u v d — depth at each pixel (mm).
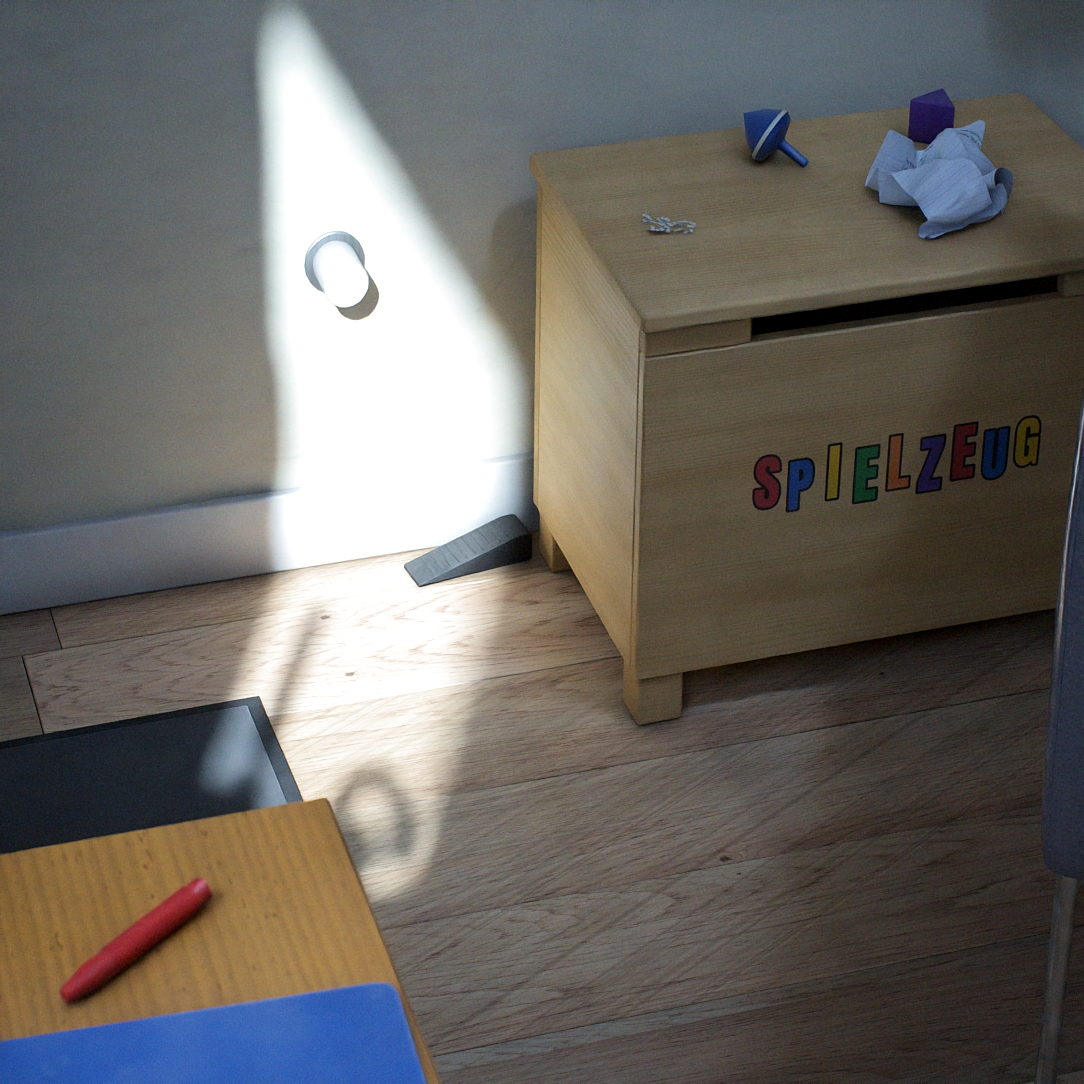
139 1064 1188
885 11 2994
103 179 2828
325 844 1311
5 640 2950
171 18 2778
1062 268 2731
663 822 2718
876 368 2734
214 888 1285
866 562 2827
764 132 2855
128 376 2926
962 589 2874
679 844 2691
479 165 2937
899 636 2972
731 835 2703
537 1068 2444
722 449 2724
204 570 3030
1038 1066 2253
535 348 2992
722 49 2959
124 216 2851
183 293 2904
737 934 2588
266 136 2858
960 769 2790
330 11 2821
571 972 2544
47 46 2755
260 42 2814
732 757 2802
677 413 2693
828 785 2767
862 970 2550
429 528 3086
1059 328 2774
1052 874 2661
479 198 2953
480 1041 2470
